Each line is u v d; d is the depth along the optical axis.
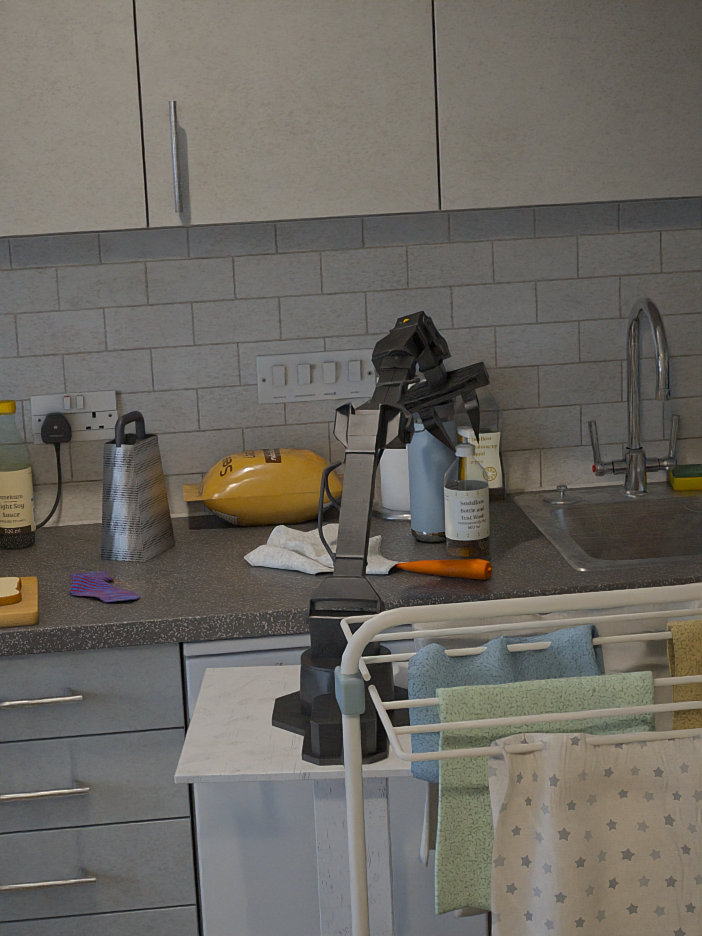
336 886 2.869
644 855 1.734
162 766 3.169
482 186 3.292
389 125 3.253
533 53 3.257
